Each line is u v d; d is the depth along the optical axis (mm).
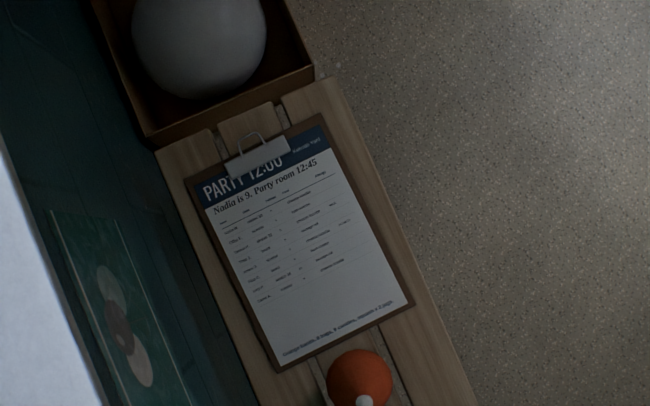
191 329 1120
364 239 1115
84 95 1069
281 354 1104
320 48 1543
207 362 1131
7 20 838
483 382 1501
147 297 942
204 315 1266
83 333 670
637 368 1503
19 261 600
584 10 1548
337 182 1120
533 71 1540
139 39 1328
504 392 1500
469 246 1518
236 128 1129
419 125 1533
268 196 1119
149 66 1344
